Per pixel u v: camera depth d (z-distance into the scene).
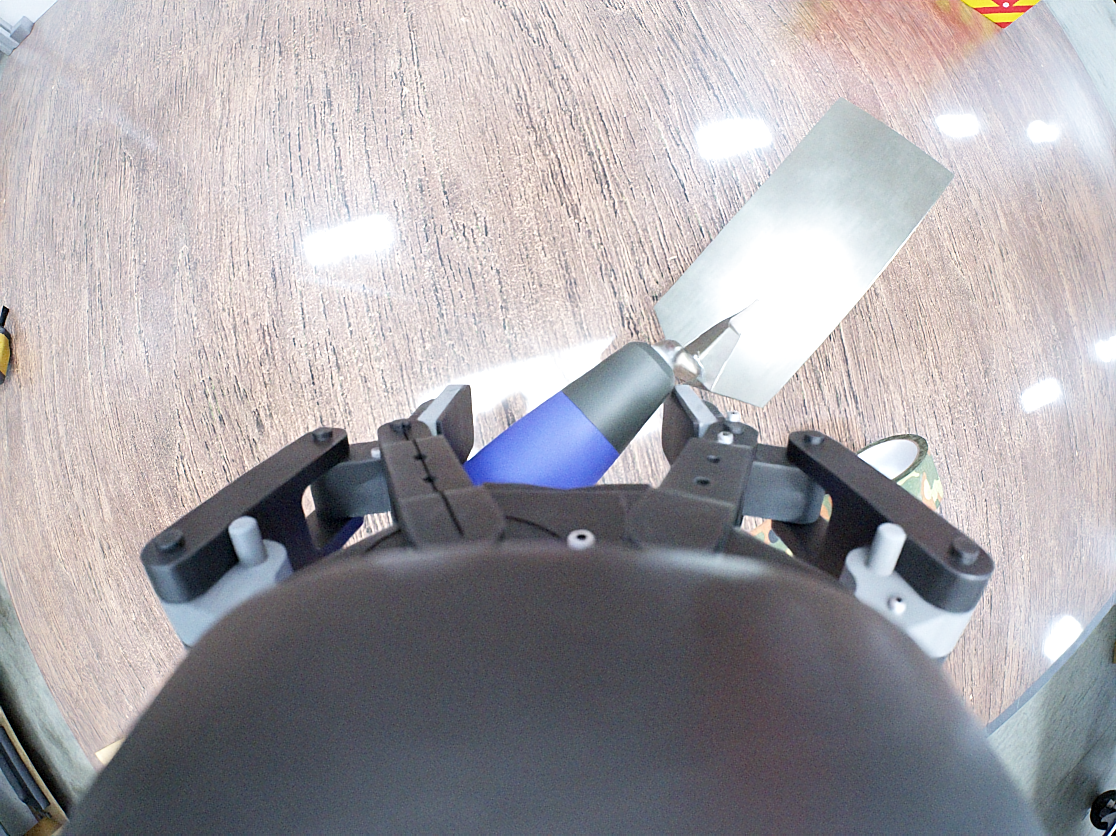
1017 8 0.236
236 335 0.266
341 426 0.269
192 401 0.265
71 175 0.257
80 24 0.250
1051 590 0.288
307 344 0.267
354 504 0.104
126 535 0.264
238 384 0.266
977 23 0.279
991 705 0.288
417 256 0.268
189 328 0.264
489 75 0.268
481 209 0.269
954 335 0.279
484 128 0.268
